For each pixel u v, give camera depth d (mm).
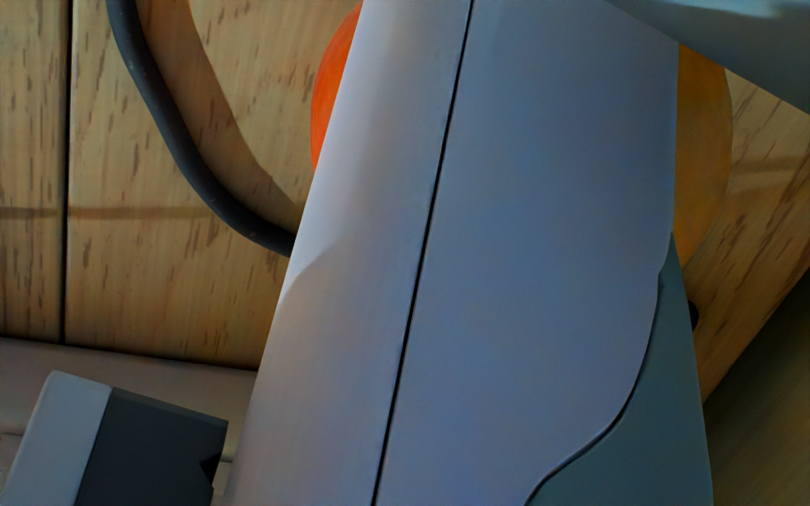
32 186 347
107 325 397
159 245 365
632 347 136
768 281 364
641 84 162
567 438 124
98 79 315
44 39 305
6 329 401
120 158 337
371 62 150
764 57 143
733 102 310
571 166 146
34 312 393
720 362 396
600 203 146
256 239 350
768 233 347
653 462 129
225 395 403
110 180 344
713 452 452
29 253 370
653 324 141
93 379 398
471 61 147
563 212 141
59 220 359
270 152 332
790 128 316
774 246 352
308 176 339
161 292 382
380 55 150
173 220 356
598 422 128
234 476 118
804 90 149
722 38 143
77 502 116
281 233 353
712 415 458
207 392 402
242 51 305
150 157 336
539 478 120
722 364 397
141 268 374
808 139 319
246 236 349
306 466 112
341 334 122
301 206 348
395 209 131
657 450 130
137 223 358
